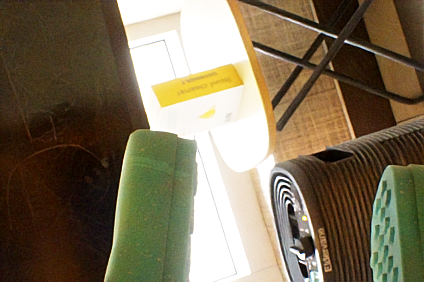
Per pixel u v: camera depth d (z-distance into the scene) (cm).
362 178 162.8
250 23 251.8
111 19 140.3
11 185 136.4
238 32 211.0
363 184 162.6
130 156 18.0
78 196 139.3
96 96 139.8
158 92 211.9
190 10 231.6
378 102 258.3
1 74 135.7
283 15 220.1
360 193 162.3
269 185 170.6
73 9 138.5
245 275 261.4
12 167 136.4
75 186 139.2
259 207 264.7
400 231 17.5
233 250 268.6
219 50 222.6
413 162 166.1
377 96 258.4
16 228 136.7
